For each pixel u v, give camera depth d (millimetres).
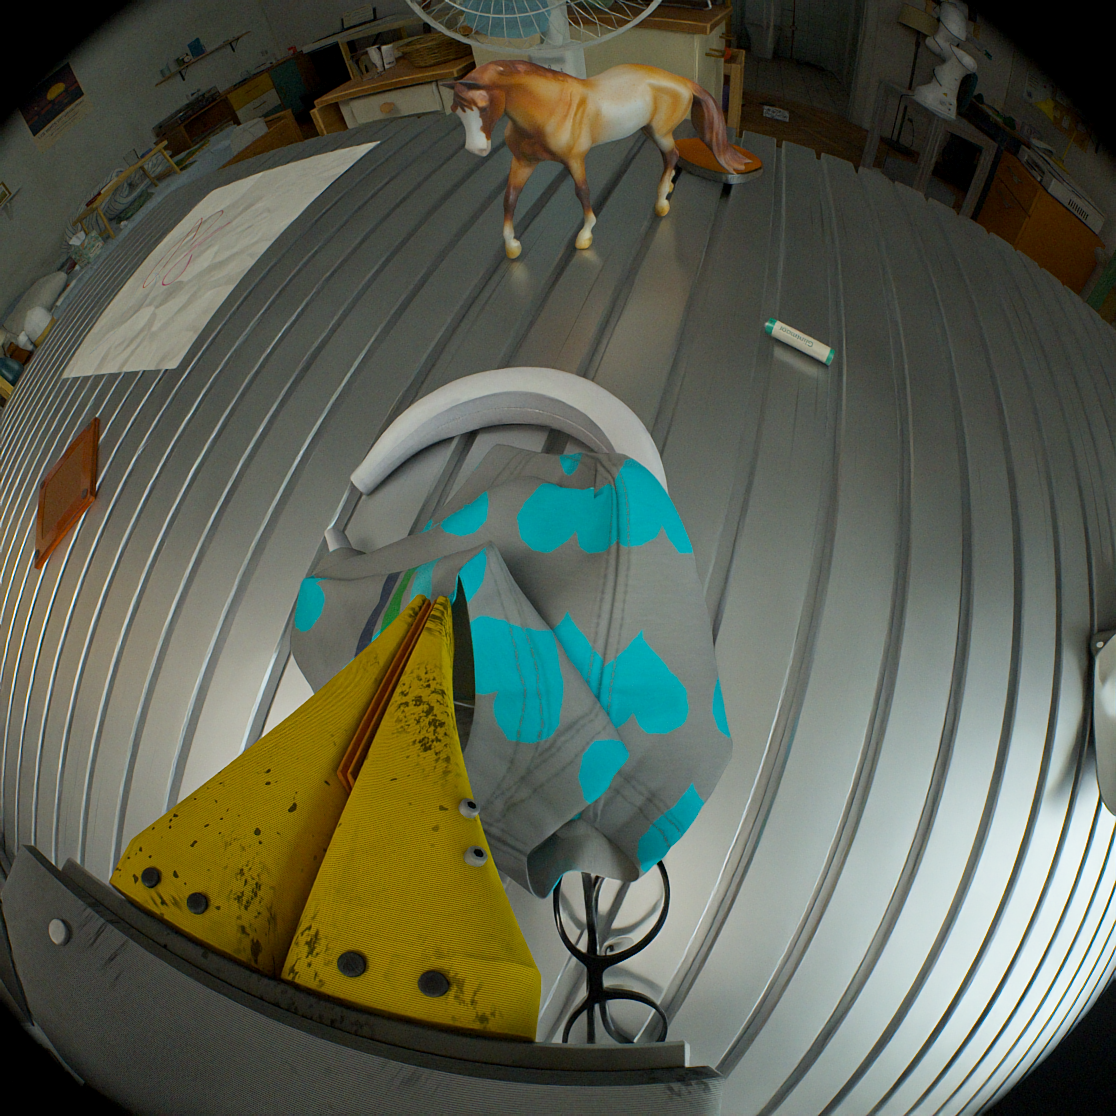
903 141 1704
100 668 233
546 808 149
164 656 238
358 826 76
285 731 94
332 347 289
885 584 200
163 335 345
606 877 153
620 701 171
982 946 125
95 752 217
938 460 216
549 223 310
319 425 268
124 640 242
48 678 237
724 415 238
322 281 323
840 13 1651
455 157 377
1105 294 553
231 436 276
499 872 190
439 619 137
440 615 139
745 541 215
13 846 186
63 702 228
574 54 418
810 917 161
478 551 169
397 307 296
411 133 427
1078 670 161
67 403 360
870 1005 127
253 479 260
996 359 236
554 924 169
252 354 302
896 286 264
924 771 168
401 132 435
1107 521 184
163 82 1287
